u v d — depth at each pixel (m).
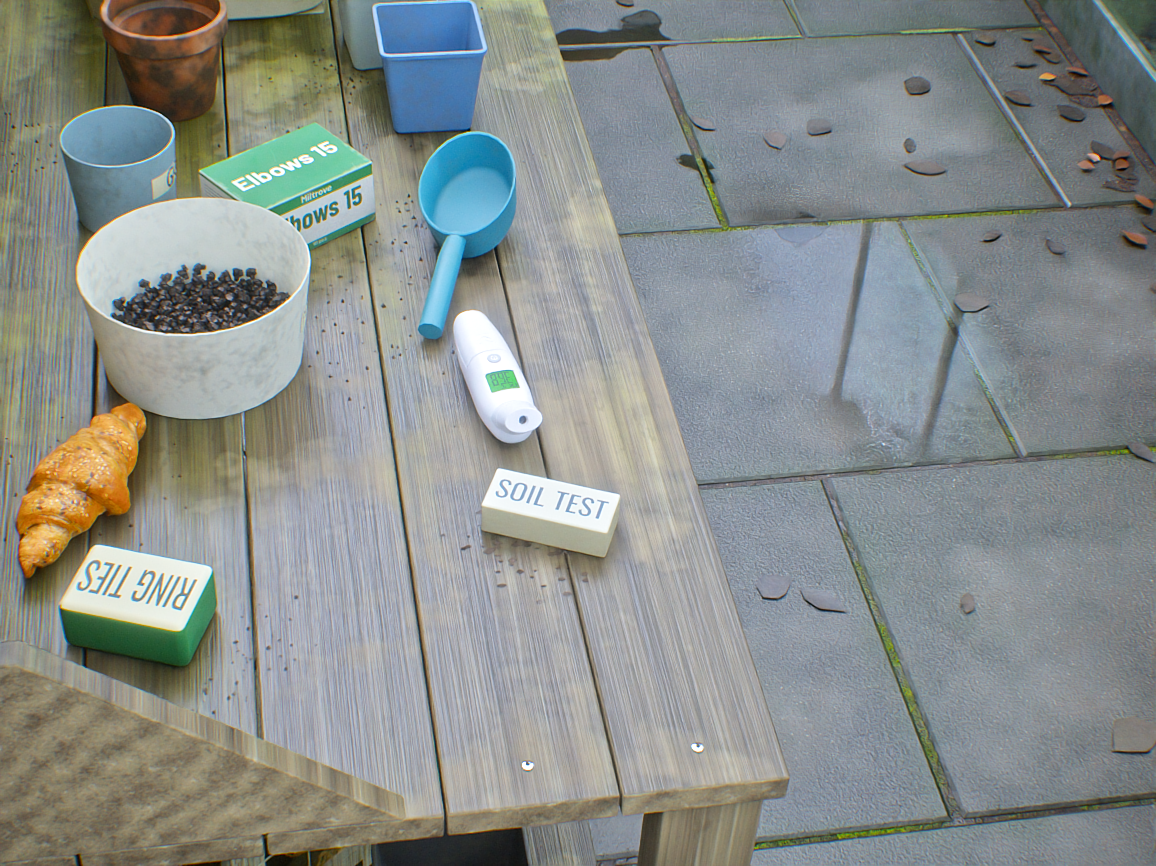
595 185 1.597
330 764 1.116
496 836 1.609
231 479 1.298
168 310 1.390
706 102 3.336
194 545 1.248
